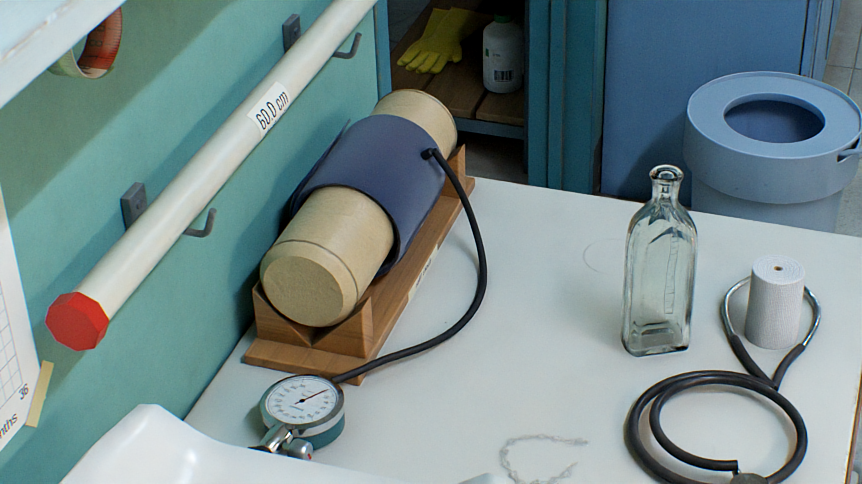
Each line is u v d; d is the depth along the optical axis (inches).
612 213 60.45
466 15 133.40
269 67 52.84
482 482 38.12
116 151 43.23
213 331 51.78
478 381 51.72
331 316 51.13
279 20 53.04
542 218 60.15
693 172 101.30
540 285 56.37
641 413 50.34
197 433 40.68
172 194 43.62
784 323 52.49
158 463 40.05
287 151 55.66
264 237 54.84
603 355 52.90
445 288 56.22
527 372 52.13
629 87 113.46
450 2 137.06
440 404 50.72
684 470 48.05
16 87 23.52
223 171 45.53
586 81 109.48
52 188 40.19
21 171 38.60
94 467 38.78
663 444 47.86
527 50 115.62
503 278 56.75
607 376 51.95
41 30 23.95
